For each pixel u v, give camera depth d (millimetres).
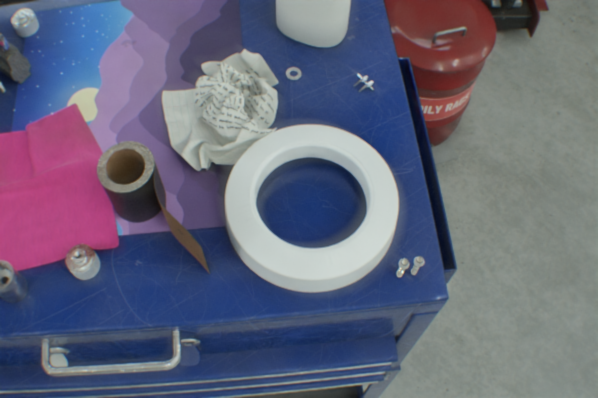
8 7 822
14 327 634
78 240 675
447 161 1822
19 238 675
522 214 1754
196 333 672
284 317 650
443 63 1488
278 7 764
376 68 779
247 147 716
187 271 665
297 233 685
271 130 697
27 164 714
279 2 753
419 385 1552
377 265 671
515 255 1702
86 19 809
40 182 692
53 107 749
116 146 645
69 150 722
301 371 765
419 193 707
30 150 713
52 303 647
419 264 636
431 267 671
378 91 764
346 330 729
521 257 1699
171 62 778
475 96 1921
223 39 794
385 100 759
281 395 1371
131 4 820
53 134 729
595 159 1836
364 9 821
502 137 1861
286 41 795
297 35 782
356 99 759
